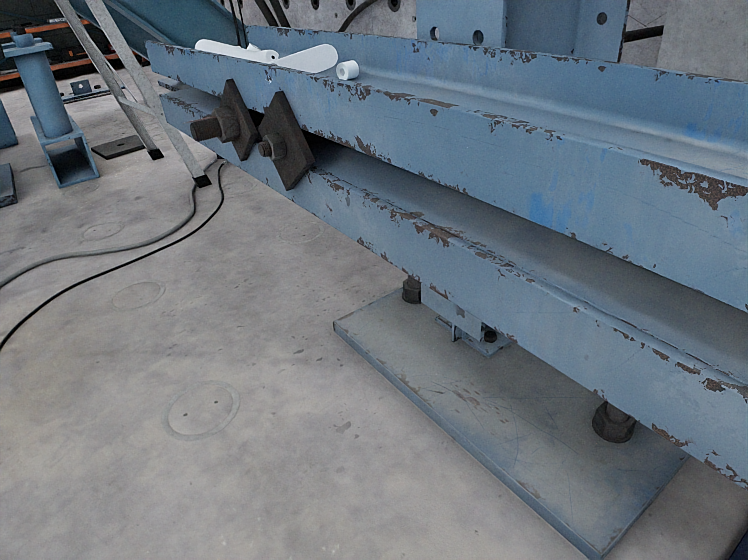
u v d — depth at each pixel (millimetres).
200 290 1243
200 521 711
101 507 736
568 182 303
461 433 785
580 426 779
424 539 671
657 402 309
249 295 1210
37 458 820
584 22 785
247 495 745
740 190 223
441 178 401
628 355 315
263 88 612
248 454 810
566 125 505
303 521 704
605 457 727
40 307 1214
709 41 732
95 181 1998
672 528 653
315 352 1017
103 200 1811
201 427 863
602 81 497
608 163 275
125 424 878
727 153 417
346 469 776
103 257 1428
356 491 741
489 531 674
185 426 867
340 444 818
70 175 2043
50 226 1646
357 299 1168
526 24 716
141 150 2320
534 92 570
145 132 2114
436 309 947
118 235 1546
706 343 296
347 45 834
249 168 766
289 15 4050
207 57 734
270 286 1238
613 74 485
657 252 271
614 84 488
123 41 1493
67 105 3453
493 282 398
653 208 263
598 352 335
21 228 1652
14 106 3646
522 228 436
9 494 759
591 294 347
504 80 599
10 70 4251
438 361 930
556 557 635
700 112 432
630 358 314
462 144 366
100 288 1282
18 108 3556
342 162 608
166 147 2329
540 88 562
